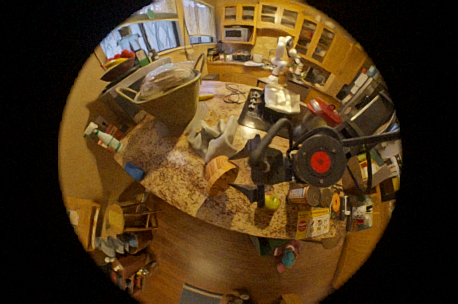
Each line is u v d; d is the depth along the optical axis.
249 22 0.606
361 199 0.244
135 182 0.849
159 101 0.257
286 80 1.288
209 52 1.190
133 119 0.434
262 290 0.472
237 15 0.517
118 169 0.601
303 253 0.704
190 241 0.855
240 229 0.265
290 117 0.505
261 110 0.528
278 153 0.112
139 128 0.477
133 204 0.731
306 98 1.398
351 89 0.695
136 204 0.777
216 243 0.866
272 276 0.590
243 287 0.527
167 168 0.359
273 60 0.860
